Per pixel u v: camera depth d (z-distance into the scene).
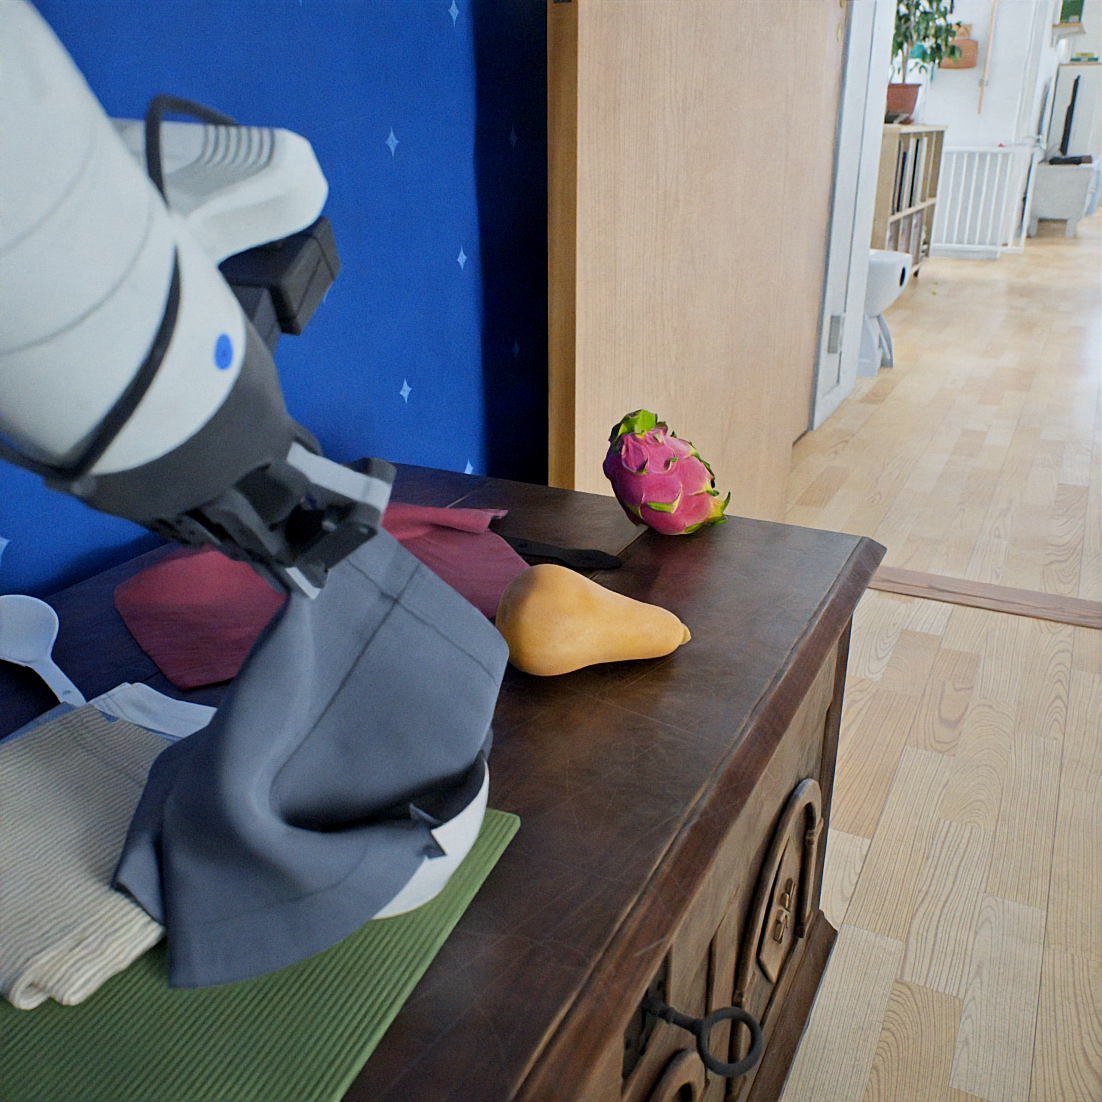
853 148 2.919
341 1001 0.403
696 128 1.383
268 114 0.946
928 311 4.884
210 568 0.752
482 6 1.223
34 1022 0.394
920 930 1.155
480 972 0.420
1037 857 1.269
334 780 0.457
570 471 1.298
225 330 0.292
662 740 0.577
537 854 0.487
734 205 1.530
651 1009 0.503
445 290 1.252
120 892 0.428
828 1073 0.982
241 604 0.734
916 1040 1.017
